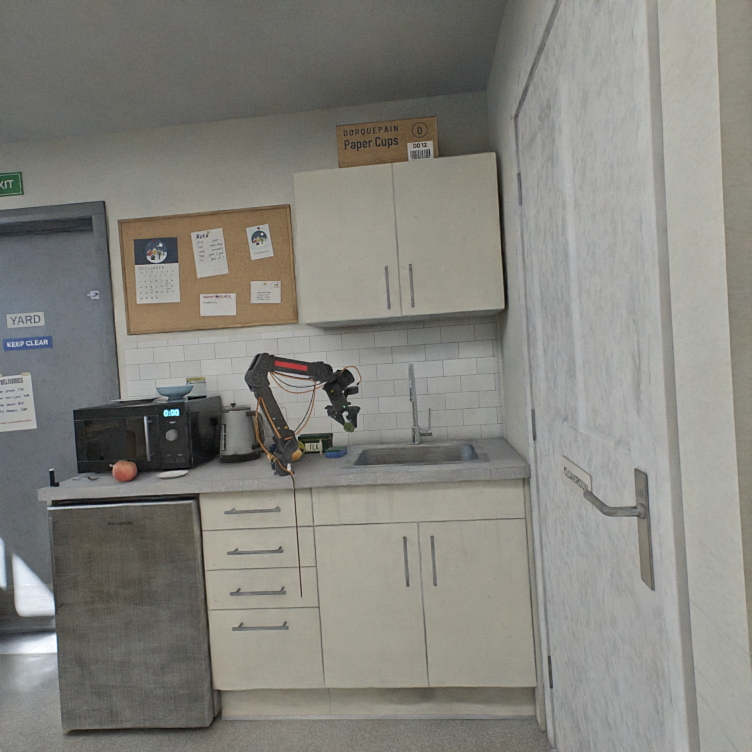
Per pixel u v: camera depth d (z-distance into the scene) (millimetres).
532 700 1898
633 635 998
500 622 1837
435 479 1805
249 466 2107
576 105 1129
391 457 2318
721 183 590
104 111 2332
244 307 2475
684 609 733
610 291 991
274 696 1990
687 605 733
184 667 1910
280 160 2456
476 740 1814
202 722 1909
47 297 2752
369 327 2430
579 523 1269
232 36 1868
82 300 2734
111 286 2546
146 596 1916
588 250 1105
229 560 1925
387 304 2072
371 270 2117
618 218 894
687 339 686
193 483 1888
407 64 2113
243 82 2165
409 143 2133
